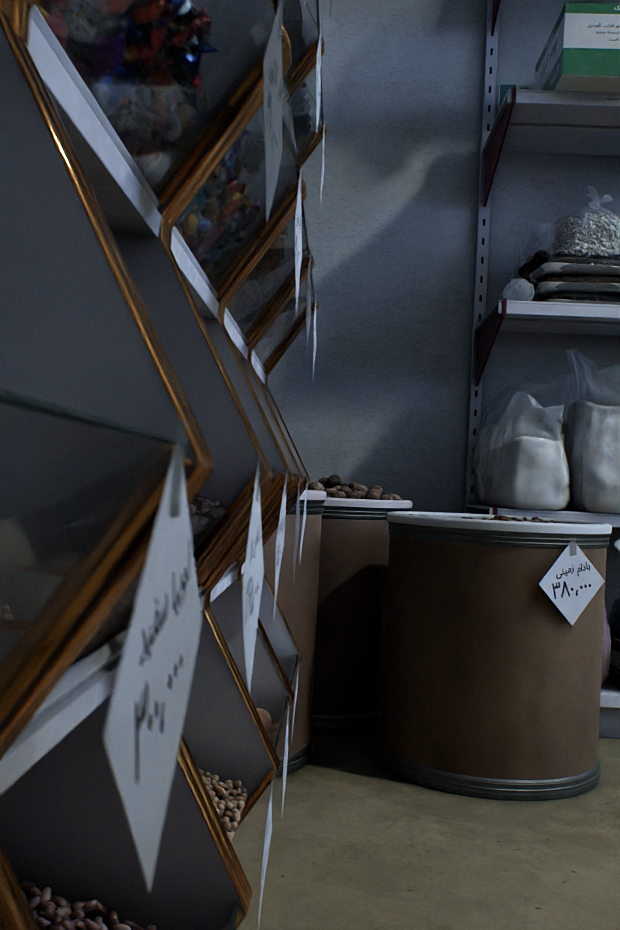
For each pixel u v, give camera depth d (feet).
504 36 8.004
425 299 7.993
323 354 8.017
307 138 4.878
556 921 3.651
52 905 1.944
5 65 1.051
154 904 2.013
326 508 6.312
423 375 7.983
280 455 3.004
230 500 2.021
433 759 5.210
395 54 8.036
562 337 7.946
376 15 8.047
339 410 8.004
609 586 7.898
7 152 1.049
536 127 7.290
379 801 4.949
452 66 8.016
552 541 5.106
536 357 7.951
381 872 4.037
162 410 1.038
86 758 2.023
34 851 2.024
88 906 1.970
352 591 6.349
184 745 2.088
